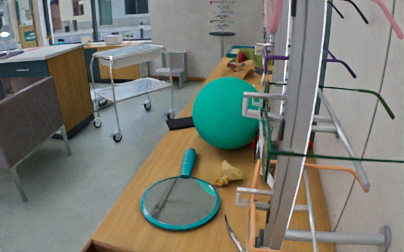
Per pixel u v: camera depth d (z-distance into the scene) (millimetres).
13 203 1578
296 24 157
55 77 2146
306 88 174
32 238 1321
